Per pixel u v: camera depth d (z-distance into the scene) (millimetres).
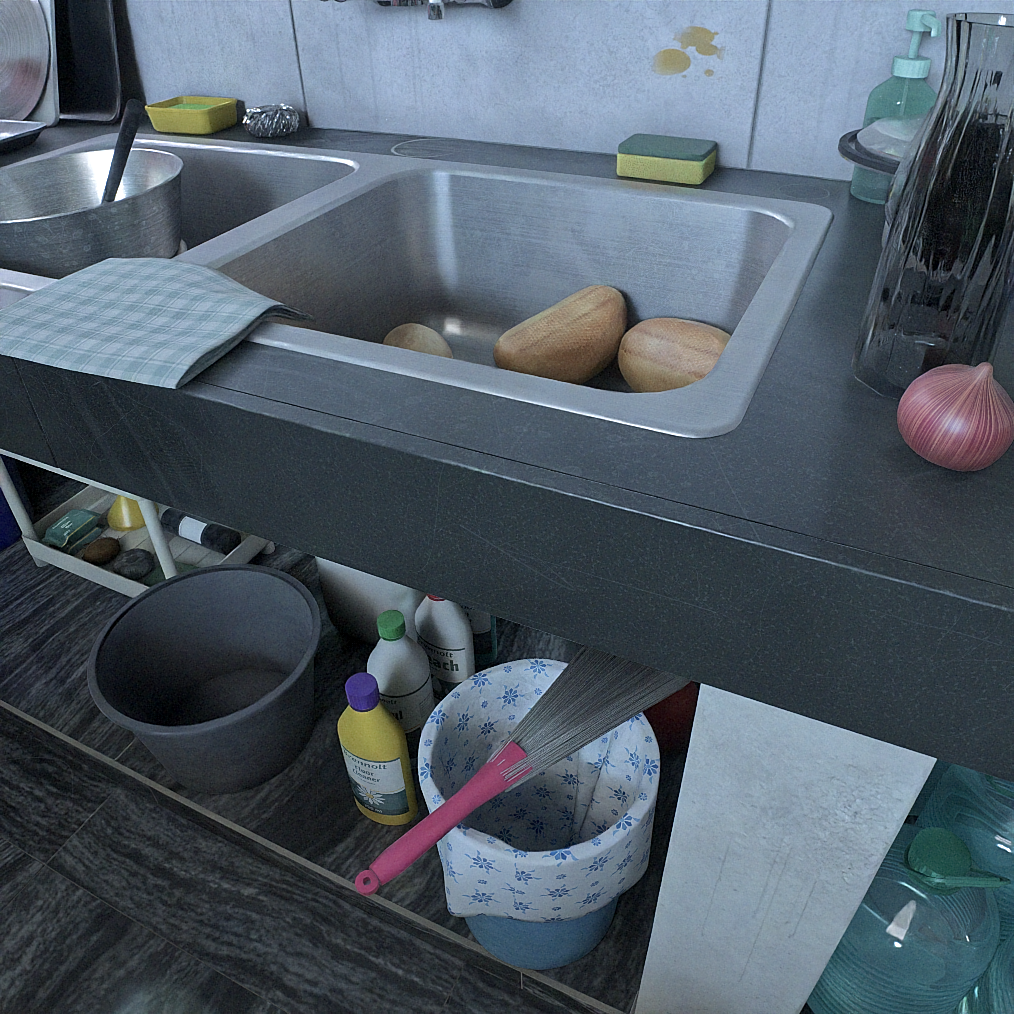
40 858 1118
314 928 1039
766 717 489
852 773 484
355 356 537
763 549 383
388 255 911
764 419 469
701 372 768
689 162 829
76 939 1026
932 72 757
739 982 686
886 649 384
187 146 1039
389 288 925
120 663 1148
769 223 771
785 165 864
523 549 454
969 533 384
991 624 351
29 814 1174
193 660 1277
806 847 542
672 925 677
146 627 1199
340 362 537
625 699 841
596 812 958
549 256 898
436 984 982
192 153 1040
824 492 412
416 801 1103
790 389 496
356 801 1111
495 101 965
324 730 1233
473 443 455
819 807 514
